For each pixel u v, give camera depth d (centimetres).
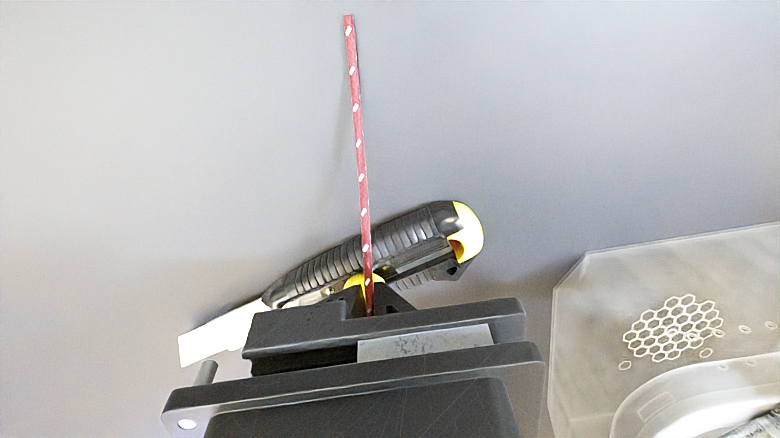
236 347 22.2
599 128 19.0
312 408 11.1
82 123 17.1
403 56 16.8
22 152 17.5
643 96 18.5
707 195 21.3
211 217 19.6
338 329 12.8
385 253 19.0
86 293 21.1
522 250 22.0
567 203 20.8
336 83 17.1
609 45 17.3
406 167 19.2
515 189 20.2
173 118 17.3
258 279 21.5
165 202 19.0
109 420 25.6
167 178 18.5
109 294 21.2
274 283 20.9
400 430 10.4
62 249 19.8
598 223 21.6
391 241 18.9
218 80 16.7
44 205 18.6
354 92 16.8
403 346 12.3
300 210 19.8
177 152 18.0
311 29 16.1
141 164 18.1
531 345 11.5
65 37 15.6
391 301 17.2
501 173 19.7
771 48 17.9
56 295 21.0
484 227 21.1
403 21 16.2
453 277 20.6
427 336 12.5
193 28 15.7
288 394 11.2
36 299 21.0
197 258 20.6
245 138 17.9
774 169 20.8
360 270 19.8
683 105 18.8
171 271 20.8
